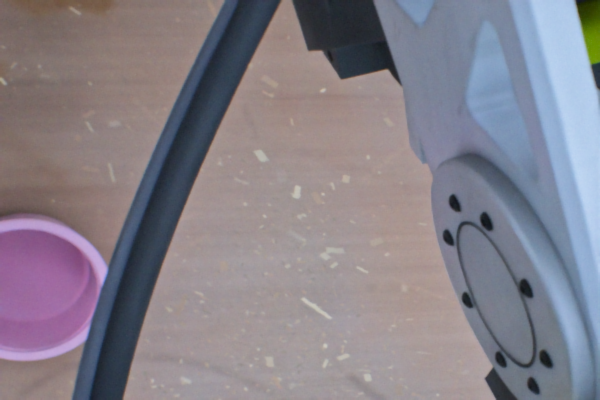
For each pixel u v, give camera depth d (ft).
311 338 1.461
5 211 1.324
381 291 1.473
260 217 1.410
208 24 1.343
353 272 1.458
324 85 1.397
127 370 0.486
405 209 1.459
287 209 1.417
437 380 1.520
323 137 1.410
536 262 0.463
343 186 1.431
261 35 0.441
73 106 1.321
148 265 0.467
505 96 0.496
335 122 1.411
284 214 1.418
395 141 1.436
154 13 1.323
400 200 1.454
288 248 1.428
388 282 1.473
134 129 1.346
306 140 1.406
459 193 0.515
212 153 1.378
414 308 1.490
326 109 1.404
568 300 0.463
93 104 1.326
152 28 1.326
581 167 0.431
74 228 1.351
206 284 1.409
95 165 1.342
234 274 1.416
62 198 1.340
